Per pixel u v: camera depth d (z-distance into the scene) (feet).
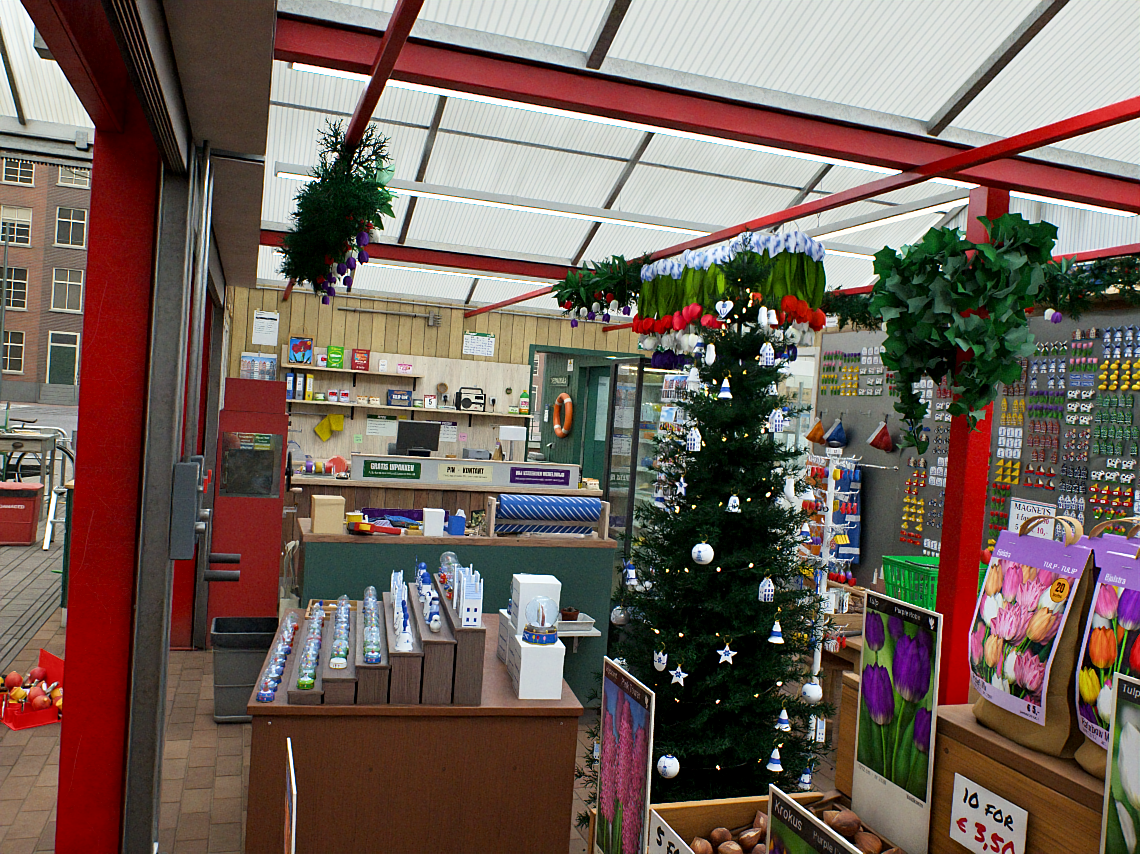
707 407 8.727
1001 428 17.125
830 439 21.507
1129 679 3.230
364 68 7.671
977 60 8.569
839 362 21.961
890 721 4.405
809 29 8.079
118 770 7.191
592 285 16.931
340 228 10.534
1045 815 3.582
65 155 16.644
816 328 12.021
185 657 16.949
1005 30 8.260
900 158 9.284
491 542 14.186
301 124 15.355
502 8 7.622
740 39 8.123
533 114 15.573
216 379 17.470
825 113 8.874
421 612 9.569
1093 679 3.527
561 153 16.515
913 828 4.228
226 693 13.726
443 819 8.559
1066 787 3.502
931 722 4.144
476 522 15.397
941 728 4.139
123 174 7.000
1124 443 14.719
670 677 8.627
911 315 10.728
